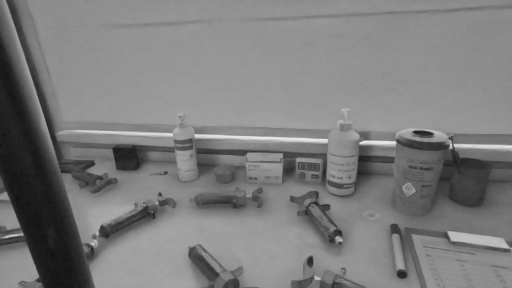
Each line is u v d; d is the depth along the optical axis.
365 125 0.766
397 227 0.569
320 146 0.788
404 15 0.662
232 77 0.794
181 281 0.478
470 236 0.538
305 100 0.775
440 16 0.649
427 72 0.693
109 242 0.576
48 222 0.118
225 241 0.568
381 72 0.713
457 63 0.674
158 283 0.476
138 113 0.893
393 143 0.771
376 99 0.737
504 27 0.633
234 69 0.785
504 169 0.739
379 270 0.486
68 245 0.126
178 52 0.800
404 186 0.613
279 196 0.719
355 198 0.698
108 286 0.474
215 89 0.815
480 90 0.684
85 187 0.796
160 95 0.856
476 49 0.657
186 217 0.648
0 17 0.097
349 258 0.514
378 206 0.663
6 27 0.099
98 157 0.990
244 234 0.586
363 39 0.696
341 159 0.676
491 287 0.444
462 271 0.473
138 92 0.868
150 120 0.893
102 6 0.799
